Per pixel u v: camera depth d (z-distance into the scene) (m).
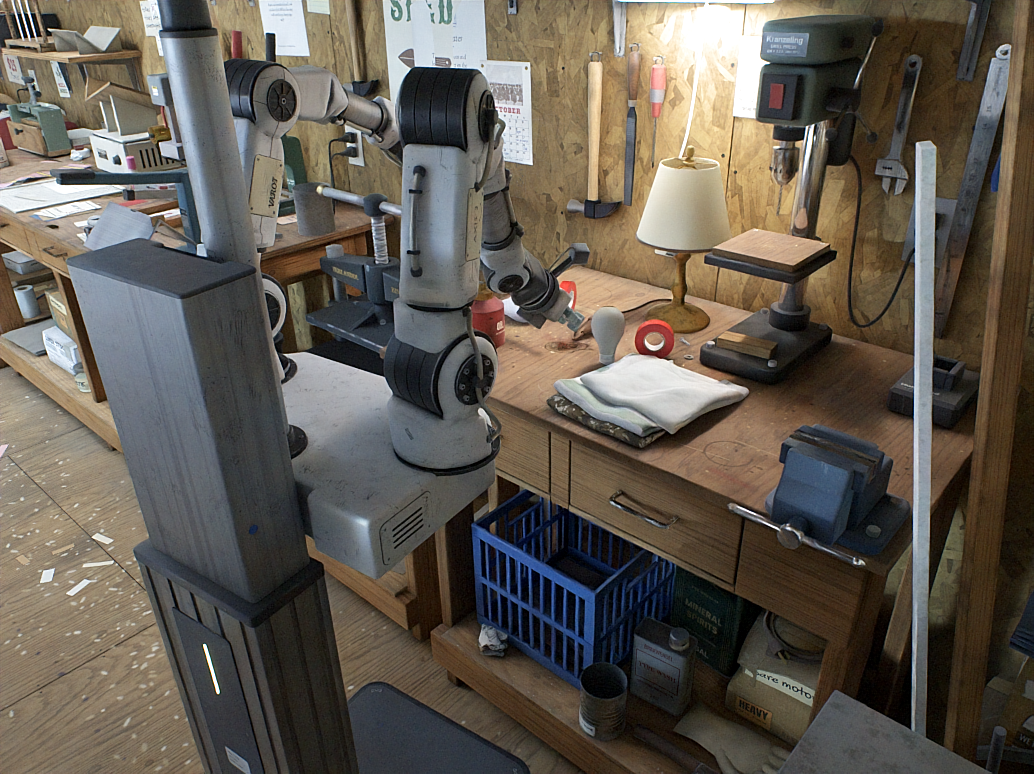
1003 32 1.158
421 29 1.926
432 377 0.853
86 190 2.561
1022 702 1.170
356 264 1.899
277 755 0.983
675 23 1.490
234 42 2.244
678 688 1.555
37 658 2.018
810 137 1.302
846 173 1.382
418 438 0.893
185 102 0.755
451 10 1.842
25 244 2.550
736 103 1.465
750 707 1.552
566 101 1.721
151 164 2.696
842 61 1.210
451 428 0.882
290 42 2.288
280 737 0.955
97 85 2.755
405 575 2.017
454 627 1.815
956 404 1.174
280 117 1.019
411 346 0.877
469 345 0.868
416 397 0.887
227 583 0.894
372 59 2.085
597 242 1.807
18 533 2.471
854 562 0.862
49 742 1.797
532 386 1.336
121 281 0.752
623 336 1.508
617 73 1.612
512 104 1.823
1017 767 1.108
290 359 1.179
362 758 1.463
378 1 1.992
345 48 2.141
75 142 3.128
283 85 1.008
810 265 1.265
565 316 1.213
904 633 1.456
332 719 1.033
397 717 1.542
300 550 0.920
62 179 1.699
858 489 0.887
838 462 0.894
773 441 1.171
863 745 0.717
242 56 2.271
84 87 3.340
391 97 2.088
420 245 0.833
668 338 1.393
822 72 1.158
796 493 0.917
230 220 0.813
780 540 0.910
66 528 2.489
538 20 1.693
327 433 0.993
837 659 1.113
